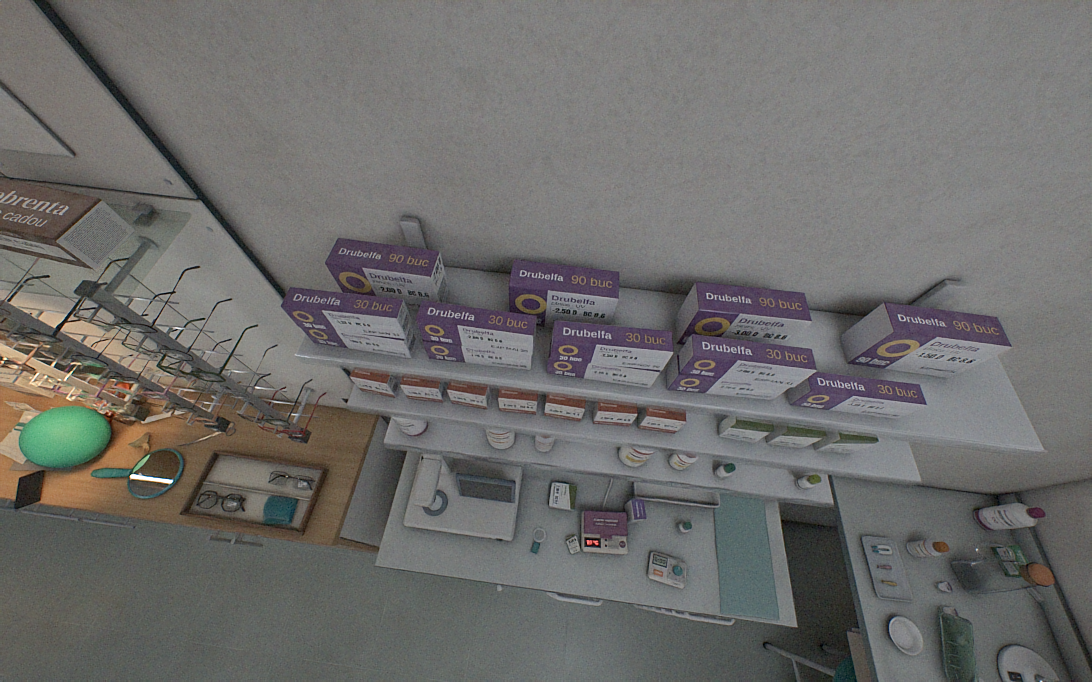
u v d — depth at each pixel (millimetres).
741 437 755
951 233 520
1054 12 330
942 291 588
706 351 511
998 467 1159
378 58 425
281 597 1802
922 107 401
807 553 1956
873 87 392
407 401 785
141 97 498
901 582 1227
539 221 588
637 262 635
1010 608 1205
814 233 546
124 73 474
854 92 397
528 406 746
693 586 1085
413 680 1675
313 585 1828
